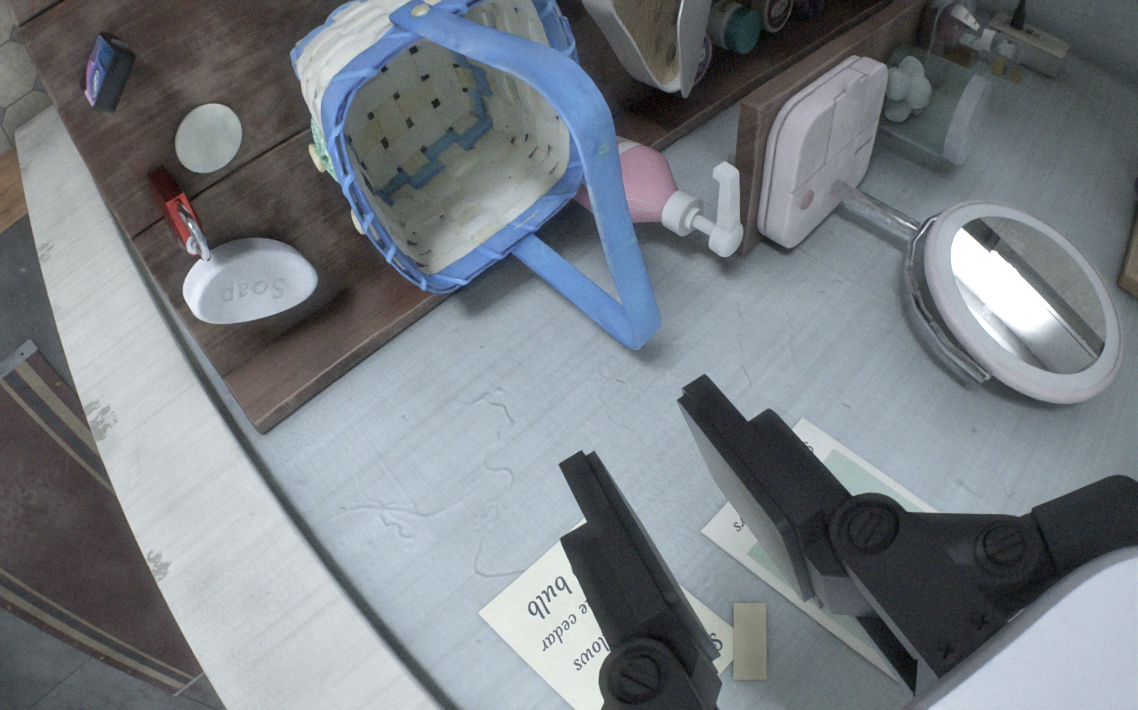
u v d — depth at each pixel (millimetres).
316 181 442
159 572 357
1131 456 362
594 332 483
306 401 463
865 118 488
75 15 265
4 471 1094
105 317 514
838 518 94
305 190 439
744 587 352
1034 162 582
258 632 332
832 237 527
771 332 469
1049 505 84
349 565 379
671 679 86
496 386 459
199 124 352
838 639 324
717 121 648
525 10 366
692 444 416
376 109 445
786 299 488
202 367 492
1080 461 368
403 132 472
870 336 458
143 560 1512
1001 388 416
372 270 523
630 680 89
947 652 72
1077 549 77
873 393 426
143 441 424
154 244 373
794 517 95
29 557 1220
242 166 396
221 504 388
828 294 487
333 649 325
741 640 330
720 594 351
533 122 463
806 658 320
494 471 416
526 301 508
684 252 528
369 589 368
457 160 486
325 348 473
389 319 486
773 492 99
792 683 312
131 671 1645
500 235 455
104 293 536
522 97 446
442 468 420
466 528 391
